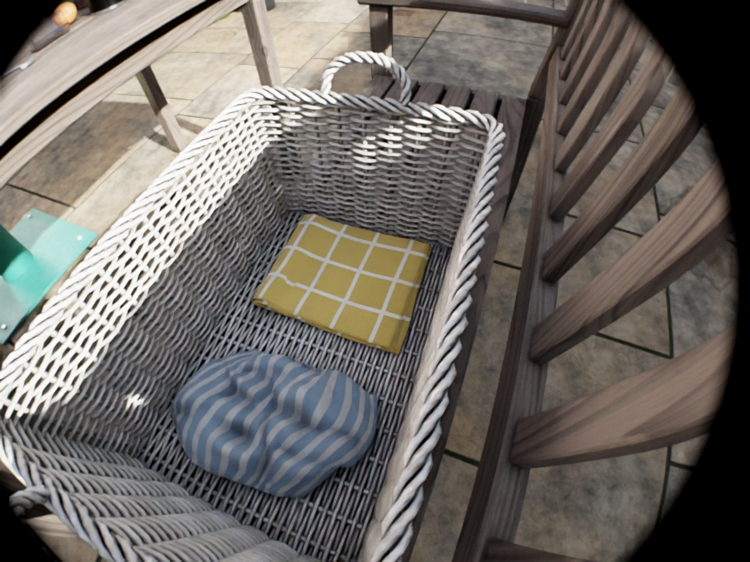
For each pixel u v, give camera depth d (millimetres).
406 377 457
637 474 715
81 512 200
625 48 323
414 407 289
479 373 900
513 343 364
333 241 587
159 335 430
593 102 390
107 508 240
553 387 858
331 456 380
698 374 130
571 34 618
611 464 739
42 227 1392
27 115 464
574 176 381
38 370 290
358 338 484
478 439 811
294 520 378
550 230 412
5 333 1094
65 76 498
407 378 455
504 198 638
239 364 454
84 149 1741
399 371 462
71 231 1351
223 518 358
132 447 425
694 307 925
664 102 1553
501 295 1021
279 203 618
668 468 709
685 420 127
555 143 503
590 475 733
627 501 687
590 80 435
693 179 1225
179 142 1545
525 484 272
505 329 960
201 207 452
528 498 727
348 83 1803
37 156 1788
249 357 475
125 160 1627
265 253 605
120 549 194
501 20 2196
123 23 619
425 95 859
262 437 399
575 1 610
